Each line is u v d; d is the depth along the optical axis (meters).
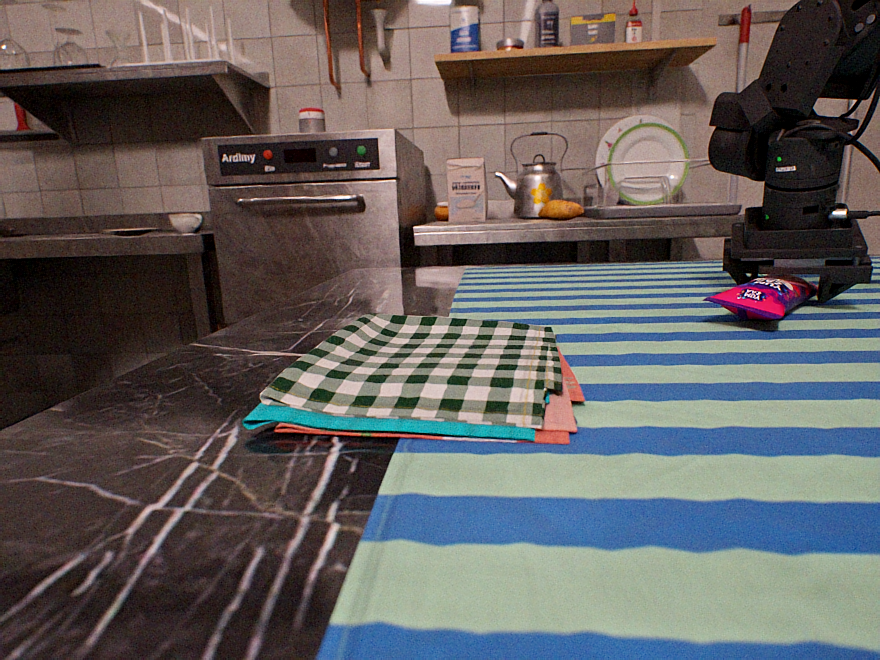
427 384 0.298
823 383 0.323
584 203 1.803
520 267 0.987
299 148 1.265
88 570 0.176
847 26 0.412
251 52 1.795
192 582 0.168
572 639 0.140
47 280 2.032
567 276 0.841
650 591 0.156
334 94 1.804
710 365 0.365
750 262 0.546
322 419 0.278
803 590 0.154
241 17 1.774
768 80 0.463
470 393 0.288
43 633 0.149
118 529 0.198
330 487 0.223
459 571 0.167
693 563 0.167
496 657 0.135
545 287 0.737
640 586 0.158
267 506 0.210
